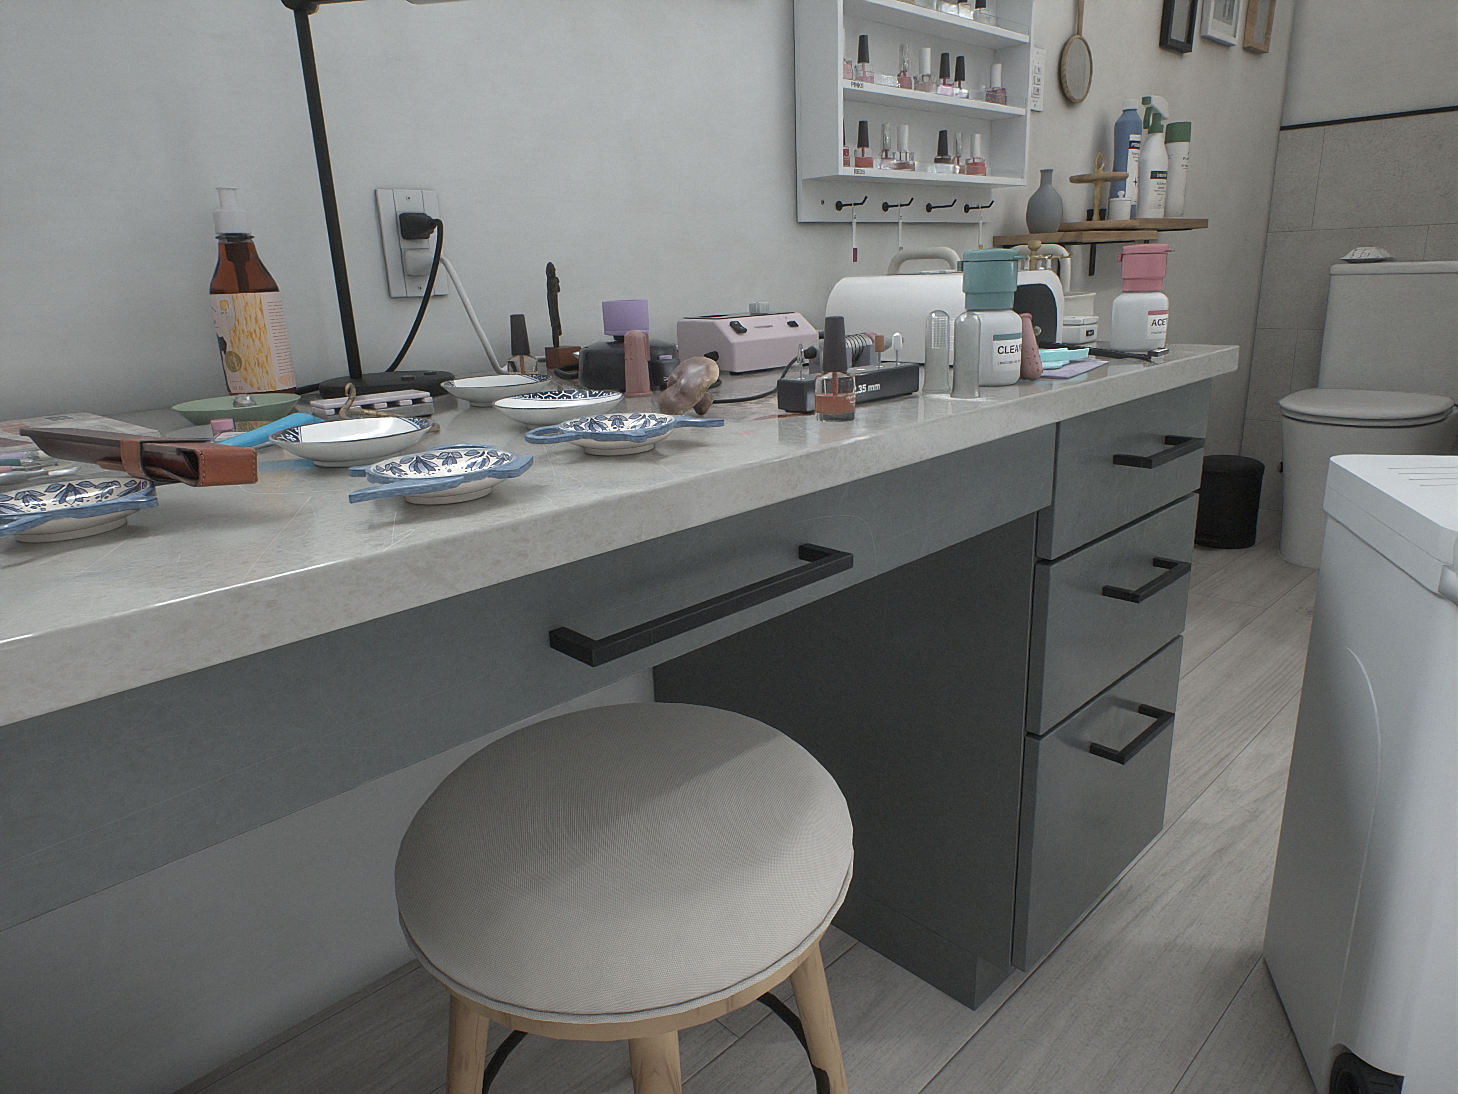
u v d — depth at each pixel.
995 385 0.833
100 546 0.427
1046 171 1.817
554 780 0.725
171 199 0.882
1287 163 2.880
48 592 0.365
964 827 1.050
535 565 0.459
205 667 0.362
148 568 0.391
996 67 1.685
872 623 1.081
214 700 0.384
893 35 1.536
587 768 0.740
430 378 0.908
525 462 0.493
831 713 1.164
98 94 0.829
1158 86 2.256
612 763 0.745
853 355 0.928
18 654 0.318
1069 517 0.908
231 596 0.363
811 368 0.929
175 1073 1.033
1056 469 0.873
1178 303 2.575
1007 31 1.637
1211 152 2.546
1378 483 0.880
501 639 0.476
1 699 0.317
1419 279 2.559
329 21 0.950
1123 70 2.121
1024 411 0.769
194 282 0.908
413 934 0.626
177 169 0.881
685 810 0.679
